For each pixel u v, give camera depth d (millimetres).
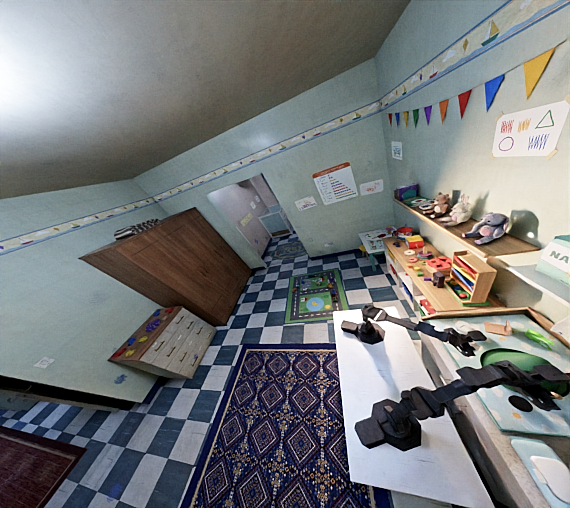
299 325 2423
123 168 2178
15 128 876
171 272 2300
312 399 1652
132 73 817
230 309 3052
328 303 2582
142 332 2186
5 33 508
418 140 1492
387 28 1289
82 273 2011
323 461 1305
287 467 1339
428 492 701
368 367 1136
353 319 1467
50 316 1716
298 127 2177
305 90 1913
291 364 1998
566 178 665
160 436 1813
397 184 2258
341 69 1719
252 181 5539
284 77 1430
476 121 933
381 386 1032
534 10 596
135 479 1581
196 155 2532
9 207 1705
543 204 768
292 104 2033
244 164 2547
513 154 813
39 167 1353
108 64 727
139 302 2421
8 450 2255
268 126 2202
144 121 1276
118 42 655
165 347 2077
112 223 2434
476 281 1078
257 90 1475
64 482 1745
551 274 681
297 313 2615
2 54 555
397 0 1023
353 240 3275
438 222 1286
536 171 751
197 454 1587
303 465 1321
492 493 999
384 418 866
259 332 2550
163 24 652
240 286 3508
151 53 752
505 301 1173
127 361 1927
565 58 567
